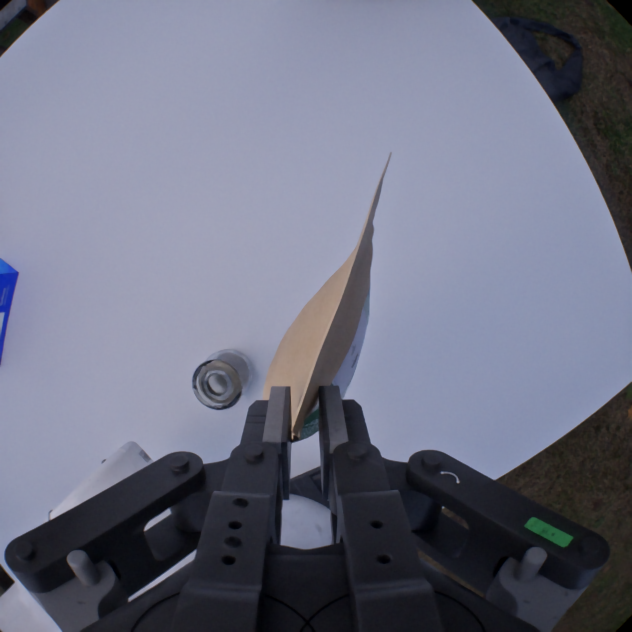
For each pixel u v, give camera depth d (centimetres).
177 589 5.4
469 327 52.7
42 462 63.3
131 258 55.3
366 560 5.7
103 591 5.5
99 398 59.3
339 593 5.6
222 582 5.2
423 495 8.6
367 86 48.9
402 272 52.5
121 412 59.2
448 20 45.6
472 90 47.5
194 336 56.1
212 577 5.2
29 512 66.7
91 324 57.5
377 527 6.7
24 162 54.6
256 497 7.3
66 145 53.6
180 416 58.2
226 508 7.0
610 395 51.9
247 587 5.1
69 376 59.3
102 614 5.1
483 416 54.3
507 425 54.2
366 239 15.4
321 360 12.1
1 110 53.5
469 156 49.2
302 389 14.3
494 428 54.4
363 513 6.9
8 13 67.8
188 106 51.3
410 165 50.2
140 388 58.2
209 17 48.6
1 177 55.5
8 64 51.8
